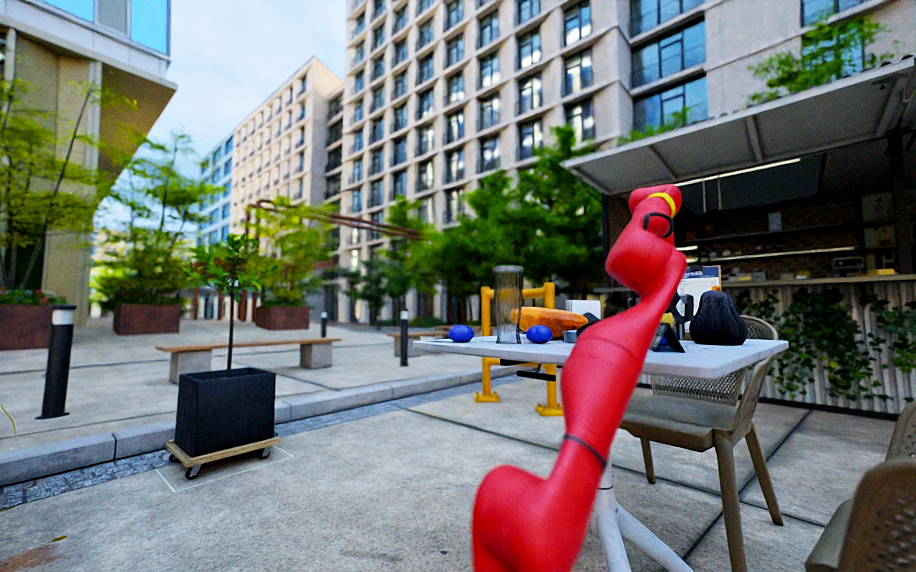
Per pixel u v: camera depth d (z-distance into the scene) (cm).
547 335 97.7
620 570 89.4
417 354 725.4
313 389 411.0
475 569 40.5
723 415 137.4
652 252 57.5
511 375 501.5
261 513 156.4
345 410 321.2
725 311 92.5
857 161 386.0
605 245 452.4
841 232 505.1
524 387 421.3
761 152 341.5
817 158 377.7
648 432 131.6
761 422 285.3
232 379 203.0
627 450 226.1
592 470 40.8
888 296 301.9
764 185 453.6
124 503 168.1
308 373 521.5
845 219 503.6
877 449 234.9
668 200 77.9
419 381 387.4
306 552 130.8
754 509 160.2
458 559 126.4
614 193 441.2
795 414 309.1
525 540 35.9
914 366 286.6
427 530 143.2
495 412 314.8
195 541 138.8
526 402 349.9
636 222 64.9
